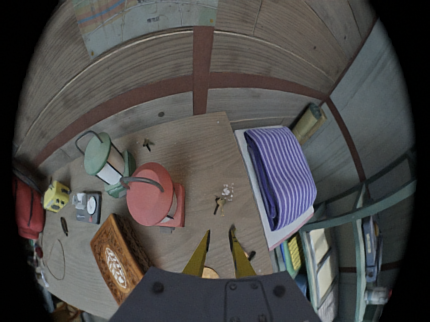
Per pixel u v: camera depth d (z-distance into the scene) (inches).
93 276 7.57
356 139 16.59
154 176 7.28
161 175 7.61
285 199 15.75
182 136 16.84
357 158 16.92
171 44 9.15
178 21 7.36
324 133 27.90
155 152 15.38
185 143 16.50
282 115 26.43
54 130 6.23
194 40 9.52
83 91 7.07
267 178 17.91
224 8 7.39
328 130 26.12
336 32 7.36
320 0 4.46
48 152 6.73
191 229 12.80
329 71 15.20
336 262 21.23
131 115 13.87
